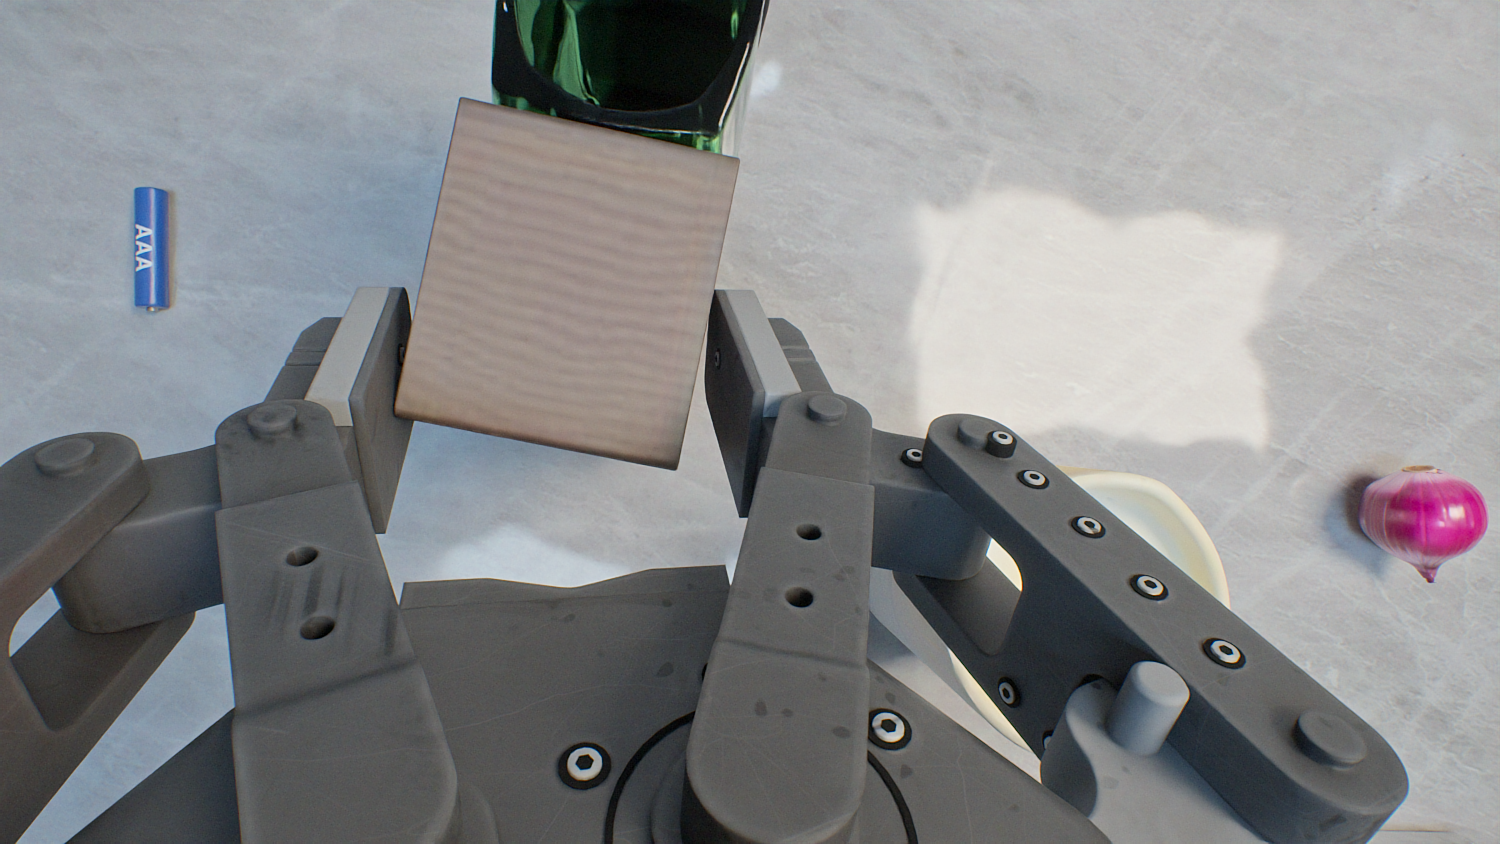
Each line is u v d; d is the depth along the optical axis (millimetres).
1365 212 345
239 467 89
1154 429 338
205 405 312
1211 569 219
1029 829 63
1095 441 336
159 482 93
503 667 71
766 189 327
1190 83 339
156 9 311
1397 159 346
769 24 327
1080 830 63
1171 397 338
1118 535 92
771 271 327
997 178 334
